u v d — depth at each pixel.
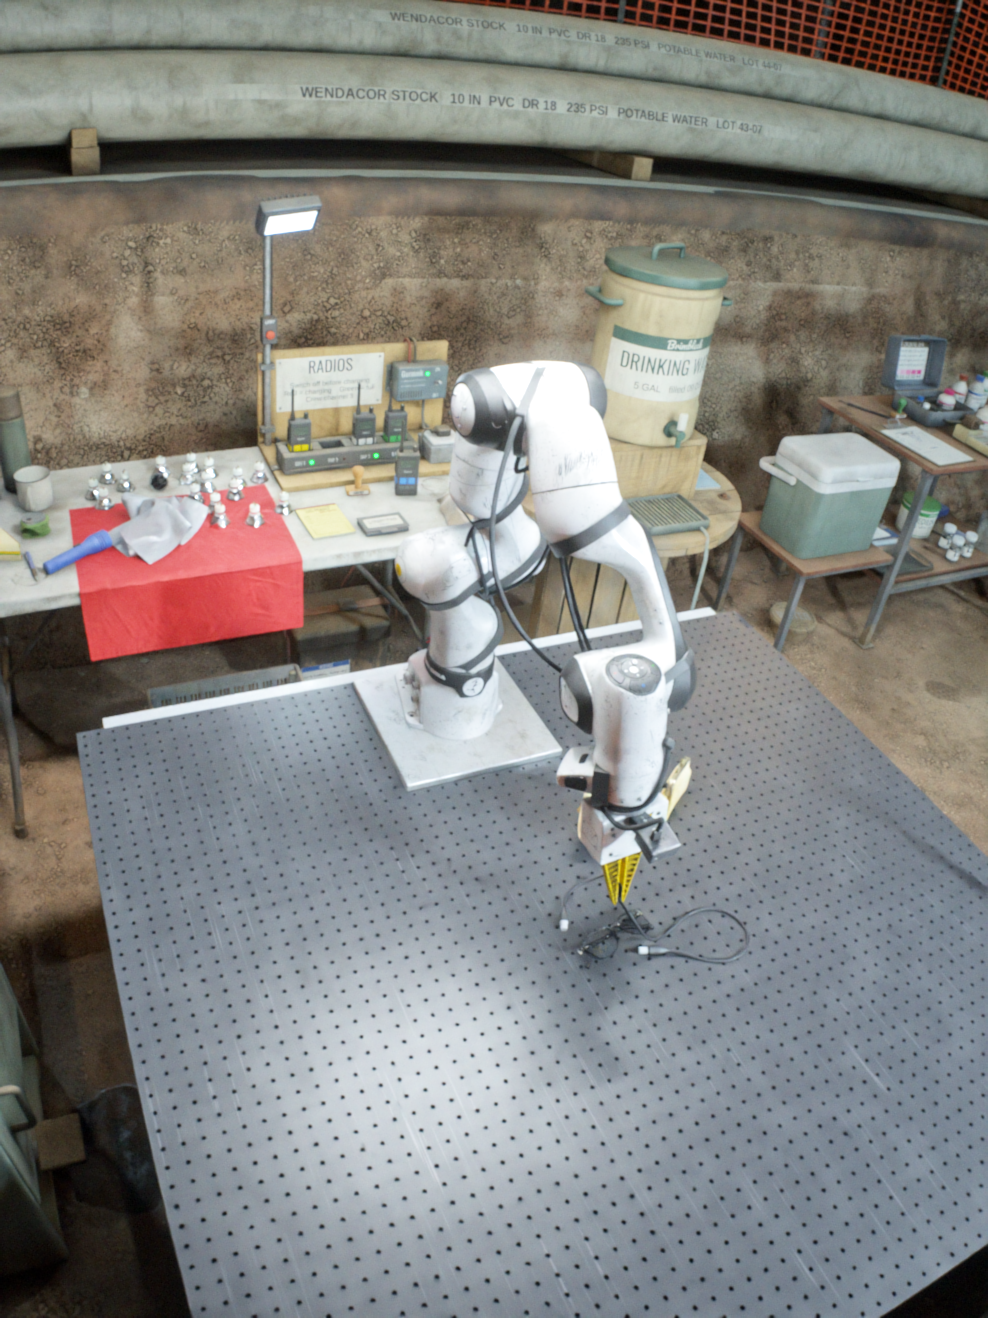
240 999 1.211
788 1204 1.038
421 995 1.248
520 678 1.839
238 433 3.045
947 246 3.952
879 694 3.165
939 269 4.017
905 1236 1.004
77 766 2.523
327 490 2.385
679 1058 1.200
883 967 1.343
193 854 1.404
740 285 3.626
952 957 1.364
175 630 2.083
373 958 1.289
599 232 3.280
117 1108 1.759
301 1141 1.060
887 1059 1.212
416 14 3.264
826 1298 0.943
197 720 1.649
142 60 2.651
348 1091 1.121
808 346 3.979
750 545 3.908
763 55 3.916
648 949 1.330
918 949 1.374
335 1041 1.177
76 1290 1.457
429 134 3.141
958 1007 1.288
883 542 3.491
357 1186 1.022
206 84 2.721
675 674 1.197
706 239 3.446
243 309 2.901
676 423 2.406
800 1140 1.109
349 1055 1.163
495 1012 1.237
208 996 1.216
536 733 1.688
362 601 2.840
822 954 1.357
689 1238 0.999
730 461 3.921
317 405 2.536
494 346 3.316
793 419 3.992
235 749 1.600
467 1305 0.922
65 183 2.568
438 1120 1.102
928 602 3.723
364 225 2.924
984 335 4.330
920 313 4.075
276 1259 0.941
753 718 1.807
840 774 1.695
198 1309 0.885
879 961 1.352
